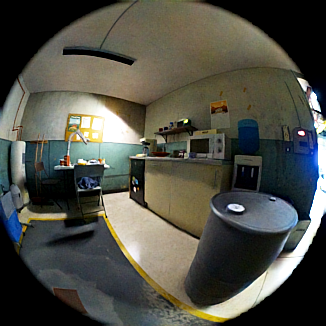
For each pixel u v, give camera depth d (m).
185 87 1.711
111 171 2.331
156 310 0.174
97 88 1.619
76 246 0.613
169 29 0.450
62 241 0.571
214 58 0.829
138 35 0.538
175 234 1.107
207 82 1.345
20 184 0.582
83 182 1.242
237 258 0.179
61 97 1.254
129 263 0.625
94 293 0.200
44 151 1.222
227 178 0.974
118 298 0.235
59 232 0.670
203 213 0.940
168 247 0.883
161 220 1.430
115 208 1.662
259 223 0.188
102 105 1.982
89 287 0.236
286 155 0.604
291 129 0.489
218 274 0.204
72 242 0.638
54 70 0.531
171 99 2.016
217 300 0.140
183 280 0.461
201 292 0.218
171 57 0.983
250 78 0.769
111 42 0.565
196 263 0.349
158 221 1.400
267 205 0.275
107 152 2.231
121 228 1.143
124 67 1.165
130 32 0.463
